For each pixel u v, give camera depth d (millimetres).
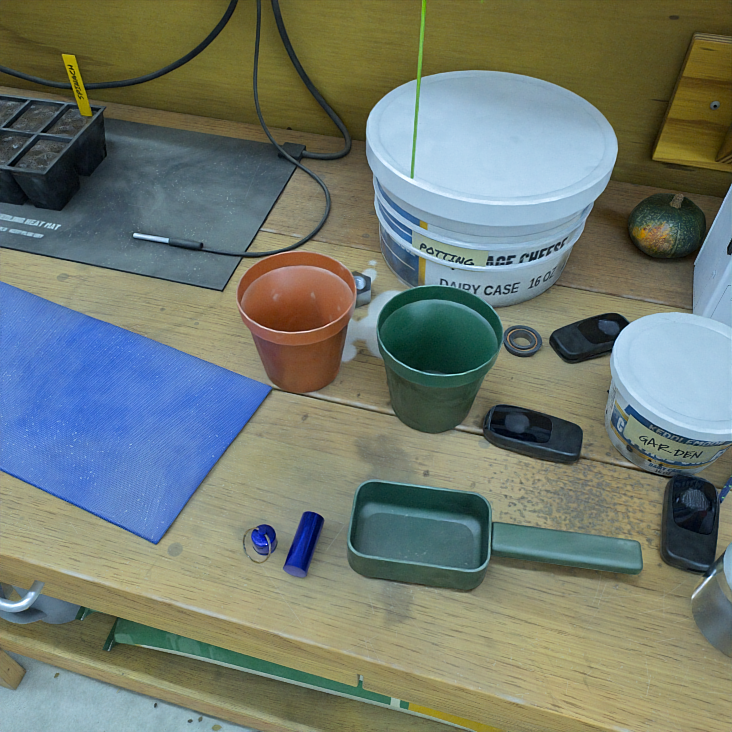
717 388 490
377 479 491
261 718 1064
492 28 710
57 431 554
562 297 663
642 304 658
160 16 797
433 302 552
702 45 649
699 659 445
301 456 544
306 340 517
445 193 549
